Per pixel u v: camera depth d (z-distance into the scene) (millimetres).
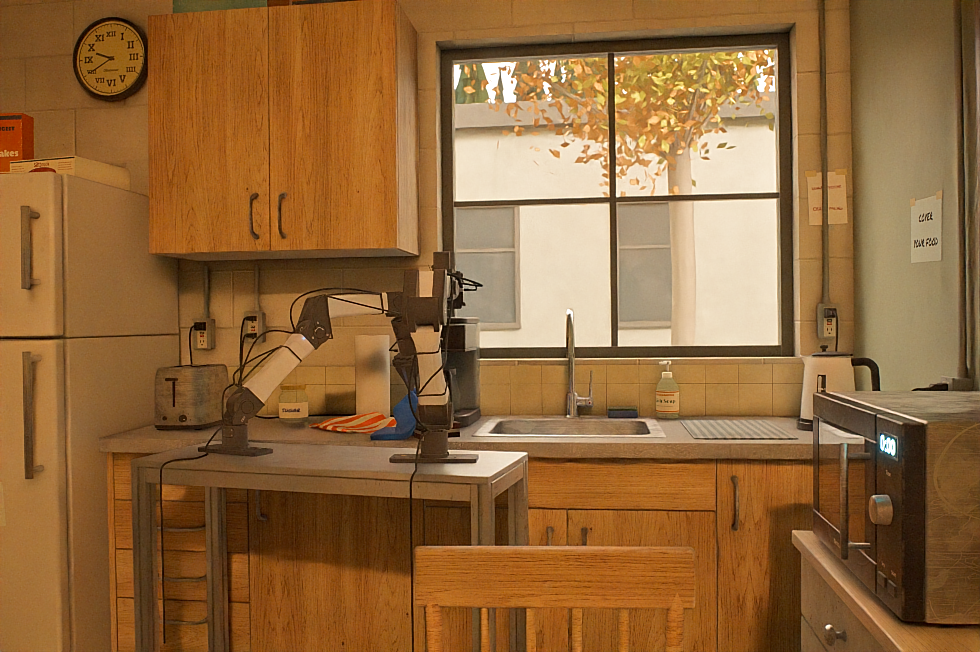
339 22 2599
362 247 2594
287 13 2620
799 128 2740
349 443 2305
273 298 2980
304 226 2618
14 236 2283
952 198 1945
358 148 2594
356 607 2348
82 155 3073
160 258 2840
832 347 2732
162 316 2849
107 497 2512
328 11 2603
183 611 2416
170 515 2419
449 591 1261
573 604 1250
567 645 2271
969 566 1127
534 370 2852
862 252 2624
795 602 2192
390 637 2336
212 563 2268
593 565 1248
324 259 2954
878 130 2455
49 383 2273
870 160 2532
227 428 2064
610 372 2819
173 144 2673
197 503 2407
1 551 2296
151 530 2005
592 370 2758
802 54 2736
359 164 2594
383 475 1799
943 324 2007
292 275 2970
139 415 2697
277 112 2627
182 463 1949
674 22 2790
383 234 2585
